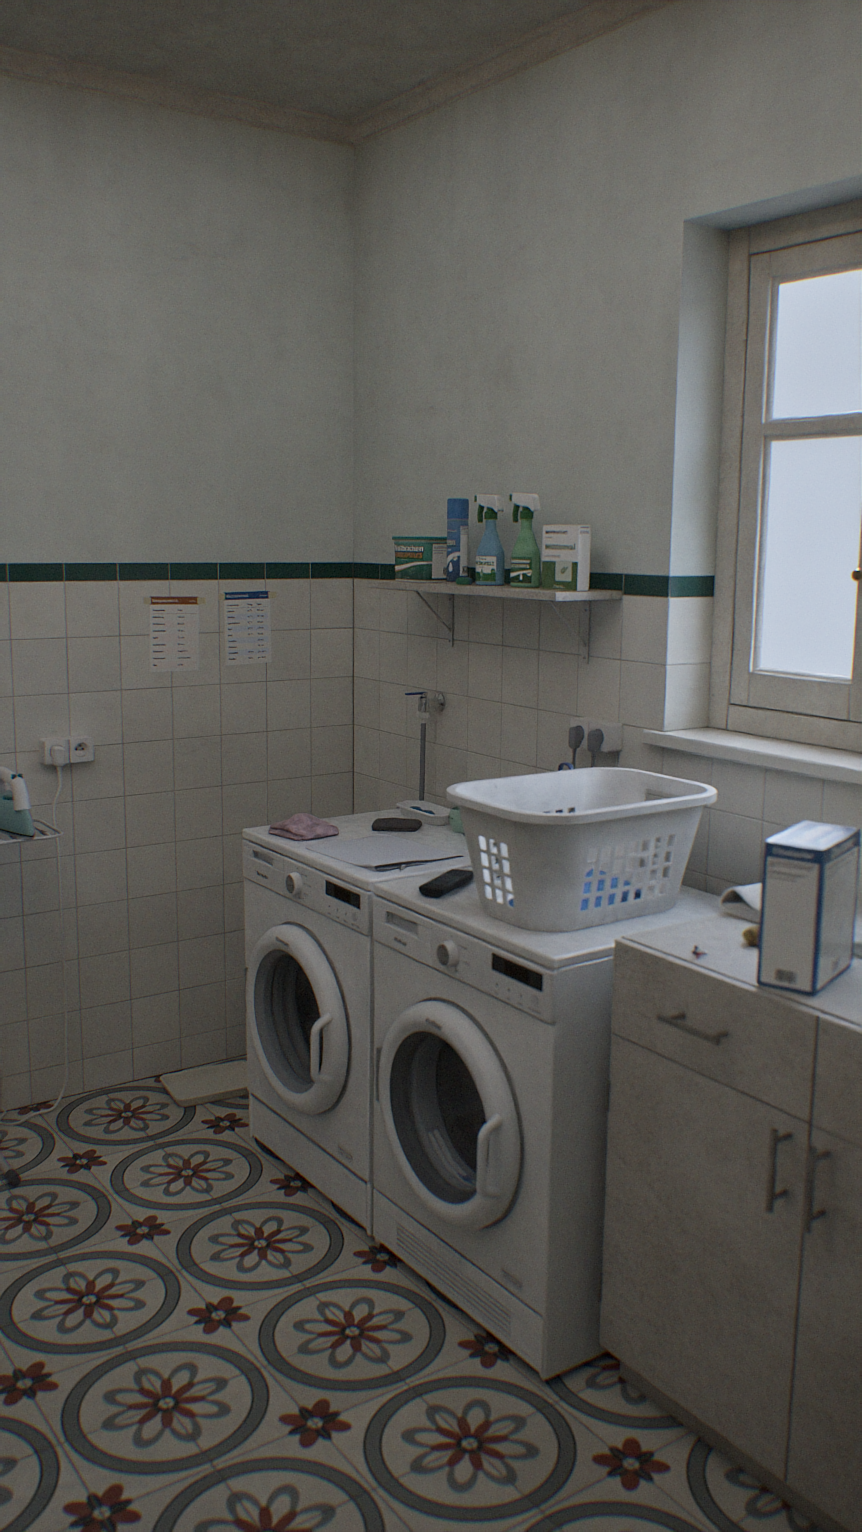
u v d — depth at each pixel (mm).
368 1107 2870
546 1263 2382
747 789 2740
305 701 3935
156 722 3667
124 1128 3482
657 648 2923
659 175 2790
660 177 2788
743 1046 2067
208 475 3649
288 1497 2141
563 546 2974
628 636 2997
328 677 3970
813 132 2455
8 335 3283
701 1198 2174
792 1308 2027
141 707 3635
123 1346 2542
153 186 3439
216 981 3898
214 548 3692
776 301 2761
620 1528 2081
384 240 3672
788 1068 1993
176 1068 3862
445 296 3459
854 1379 1937
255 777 3874
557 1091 2332
